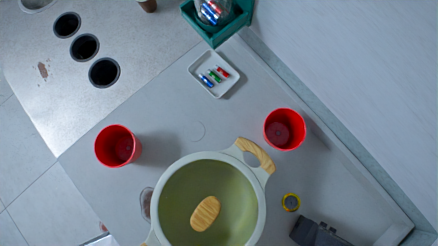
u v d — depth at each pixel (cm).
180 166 56.2
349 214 66.6
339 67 44.7
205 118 71.3
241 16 53.8
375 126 47.8
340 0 33.8
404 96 36.2
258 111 71.7
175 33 76.0
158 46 75.3
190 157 56.7
